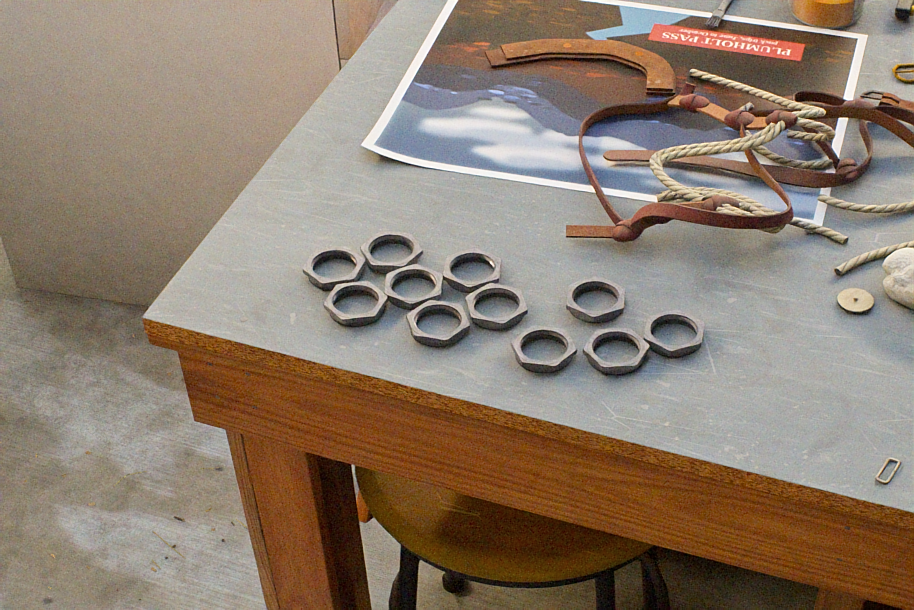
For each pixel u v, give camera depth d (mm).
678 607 2550
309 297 1713
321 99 1936
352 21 2449
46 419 2840
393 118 1896
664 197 1792
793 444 1565
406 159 1852
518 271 1733
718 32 2008
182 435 2810
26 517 2694
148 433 2814
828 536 1606
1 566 2627
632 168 1838
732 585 2576
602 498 1686
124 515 2695
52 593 2589
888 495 1520
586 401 1608
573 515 1725
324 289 1721
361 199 1814
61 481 2746
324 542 1989
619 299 1682
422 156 1858
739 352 1648
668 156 1795
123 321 2998
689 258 1741
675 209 1703
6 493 2730
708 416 1592
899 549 1584
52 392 2883
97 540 2660
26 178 2834
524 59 1970
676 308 1691
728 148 1781
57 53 2601
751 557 1673
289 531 1987
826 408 1595
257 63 2530
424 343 1662
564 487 1695
